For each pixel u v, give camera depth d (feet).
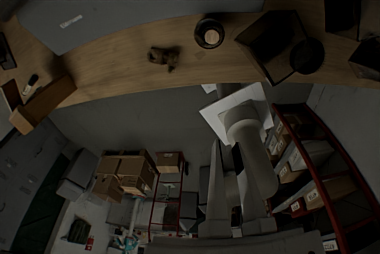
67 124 5.190
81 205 7.439
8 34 0.472
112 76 0.831
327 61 0.653
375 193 1.460
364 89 1.768
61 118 4.927
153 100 4.295
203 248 0.184
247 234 0.272
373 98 1.578
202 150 6.037
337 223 1.453
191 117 4.748
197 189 9.292
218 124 1.611
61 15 0.367
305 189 2.494
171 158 5.993
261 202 0.297
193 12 0.480
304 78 0.769
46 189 5.466
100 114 4.743
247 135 1.180
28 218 3.970
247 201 0.319
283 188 4.262
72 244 5.754
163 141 5.701
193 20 0.602
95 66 0.771
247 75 0.807
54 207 5.733
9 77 0.724
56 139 5.259
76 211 6.894
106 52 0.711
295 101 4.020
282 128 3.885
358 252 1.421
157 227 9.108
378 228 1.174
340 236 1.291
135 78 0.847
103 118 4.886
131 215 9.882
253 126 1.259
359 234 1.281
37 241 3.965
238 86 1.754
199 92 4.051
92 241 7.317
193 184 8.678
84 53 0.700
